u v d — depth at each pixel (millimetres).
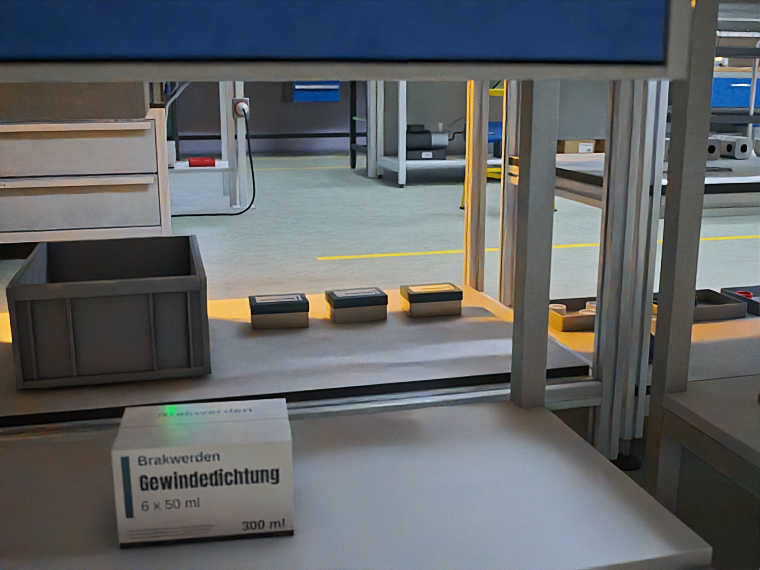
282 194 5358
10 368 1431
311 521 929
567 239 3823
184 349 1372
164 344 1362
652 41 513
